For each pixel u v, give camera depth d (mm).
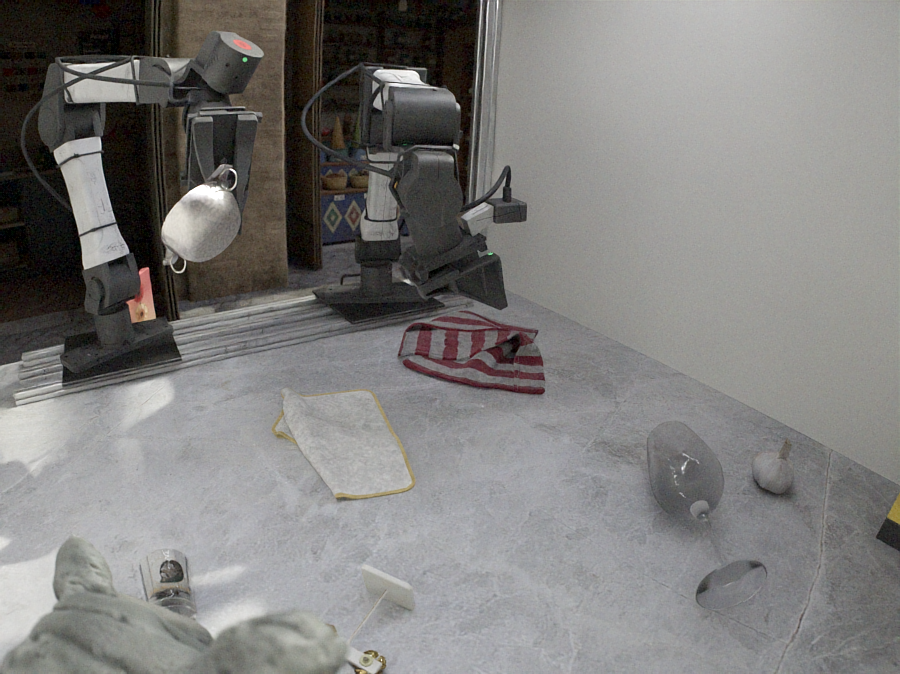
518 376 836
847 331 640
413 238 628
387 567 488
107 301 732
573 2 899
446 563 497
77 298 3271
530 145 1083
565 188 1032
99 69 548
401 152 544
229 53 526
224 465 607
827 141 606
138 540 478
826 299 659
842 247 625
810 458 664
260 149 3178
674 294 879
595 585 475
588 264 1025
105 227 719
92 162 692
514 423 732
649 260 907
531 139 1077
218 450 632
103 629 167
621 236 947
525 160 1105
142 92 575
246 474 596
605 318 1017
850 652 377
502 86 1110
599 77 901
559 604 454
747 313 772
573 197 1020
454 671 387
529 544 525
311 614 143
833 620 411
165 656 169
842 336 648
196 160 527
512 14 1032
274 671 123
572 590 470
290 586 455
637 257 927
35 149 3757
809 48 588
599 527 550
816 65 587
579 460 660
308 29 3333
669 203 849
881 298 590
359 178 4599
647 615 440
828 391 678
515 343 901
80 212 701
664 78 795
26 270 3641
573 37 923
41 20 3401
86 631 164
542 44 989
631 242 931
